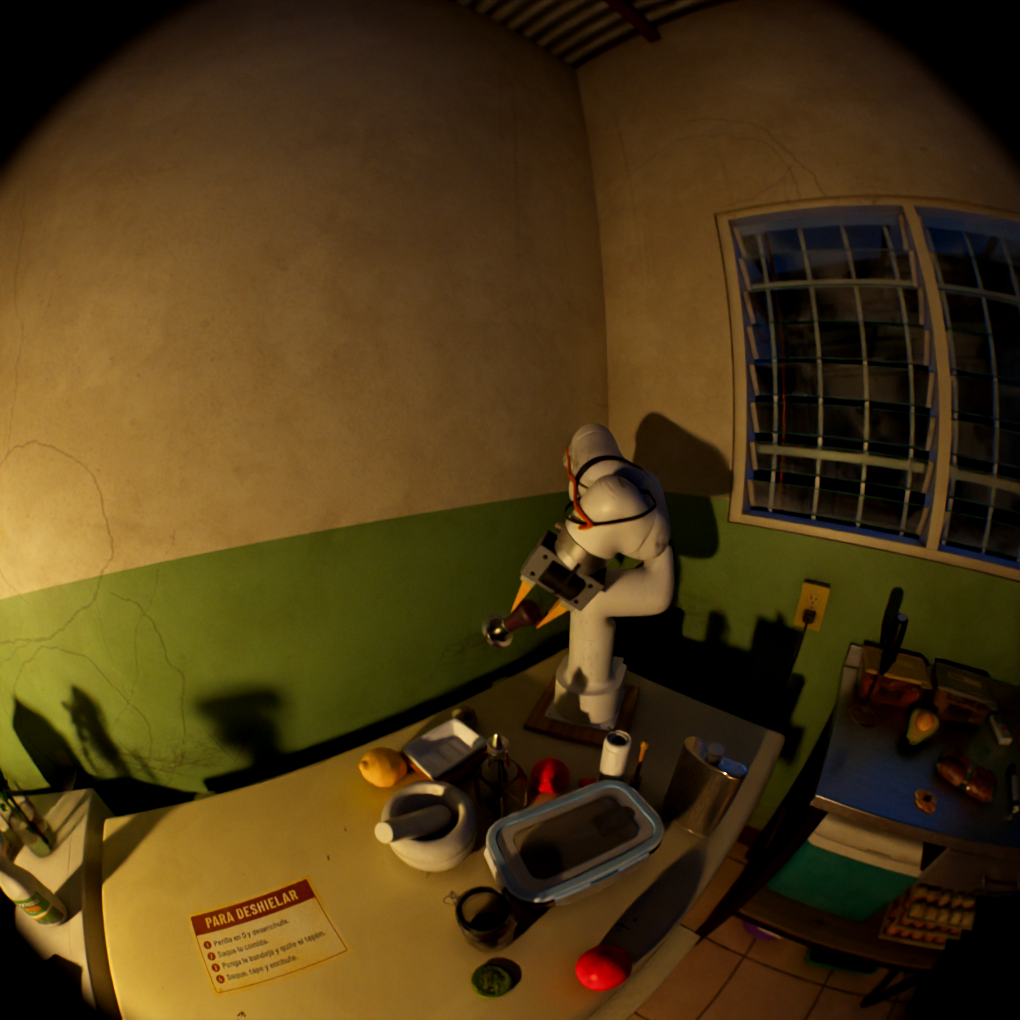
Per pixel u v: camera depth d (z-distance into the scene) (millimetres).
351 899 273
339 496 631
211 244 363
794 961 346
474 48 468
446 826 364
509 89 598
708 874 293
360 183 491
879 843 305
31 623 245
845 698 540
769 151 470
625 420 1067
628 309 965
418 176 559
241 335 454
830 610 687
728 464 852
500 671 985
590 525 410
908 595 524
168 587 441
